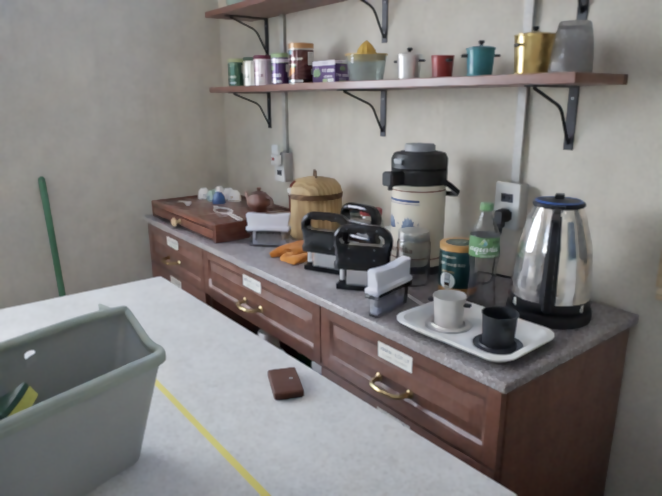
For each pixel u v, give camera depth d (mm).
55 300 1643
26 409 724
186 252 2031
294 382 1126
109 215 2417
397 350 1162
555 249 1055
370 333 1228
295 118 2182
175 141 2530
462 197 1584
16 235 2207
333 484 853
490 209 1207
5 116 2098
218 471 885
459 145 1561
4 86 2076
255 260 1654
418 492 835
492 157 1479
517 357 980
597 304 1288
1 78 2064
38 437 741
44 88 2159
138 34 2332
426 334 1110
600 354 1177
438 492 835
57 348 886
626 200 1218
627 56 1166
